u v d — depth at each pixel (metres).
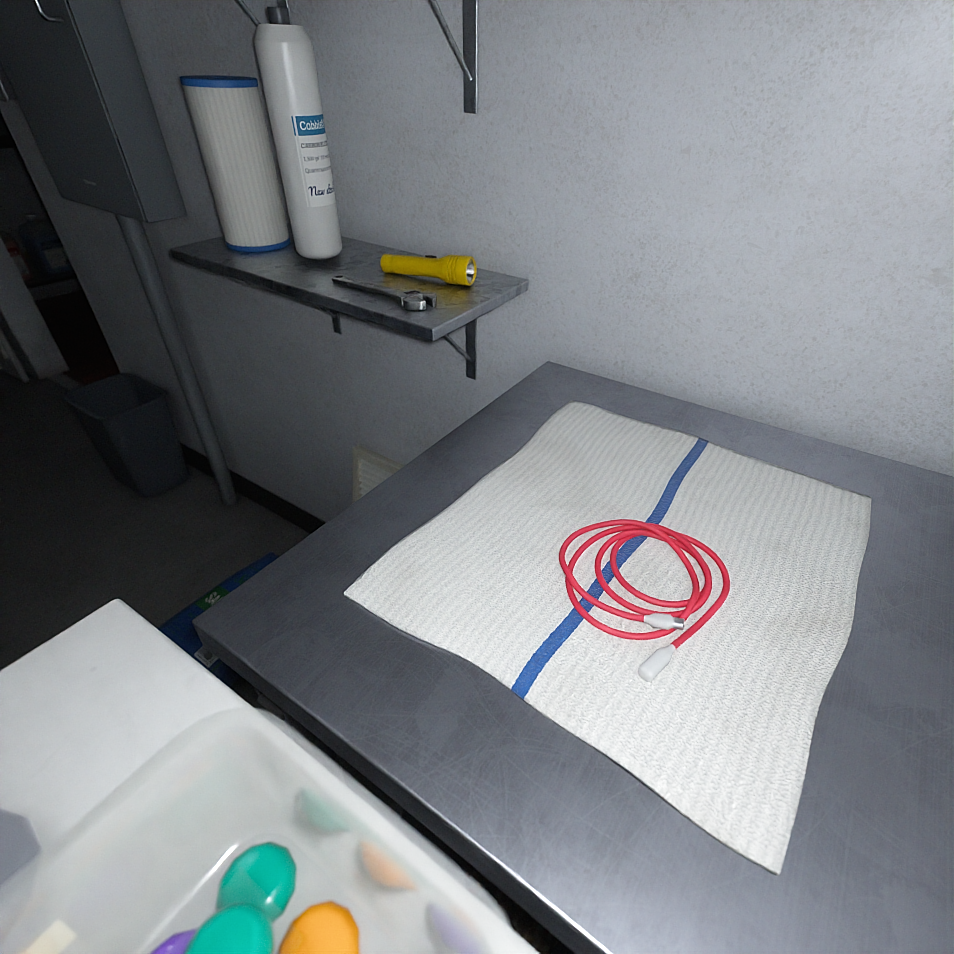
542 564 0.576
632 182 0.769
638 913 0.350
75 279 3.694
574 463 0.717
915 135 0.597
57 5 1.111
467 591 0.545
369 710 0.451
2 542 1.873
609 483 0.685
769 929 0.346
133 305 1.805
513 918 0.962
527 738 0.434
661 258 0.796
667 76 0.690
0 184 3.257
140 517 1.973
